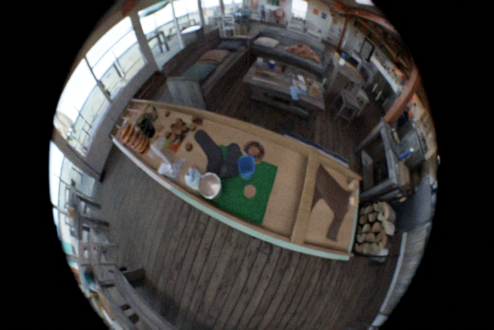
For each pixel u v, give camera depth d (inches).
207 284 38.24
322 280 36.15
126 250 39.27
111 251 36.38
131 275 27.62
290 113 66.94
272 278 39.18
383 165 41.09
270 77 53.24
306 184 18.74
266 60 91.35
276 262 41.61
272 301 34.98
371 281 26.69
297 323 28.14
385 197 30.77
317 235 18.12
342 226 18.14
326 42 157.71
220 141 24.82
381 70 67.71
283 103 62.90
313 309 30.37
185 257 42.15
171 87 49.88
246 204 20.47
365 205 45.89
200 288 37.30
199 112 25.57
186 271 39.84
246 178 20.73
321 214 19.39
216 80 55.41
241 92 73.46
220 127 26.05
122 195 50.62
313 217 19.31
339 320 21.77
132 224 45.43
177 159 23.67
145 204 49.58
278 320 30.39
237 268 41.21
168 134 24.99
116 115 61.24
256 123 64.18
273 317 31.39
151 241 43.33
